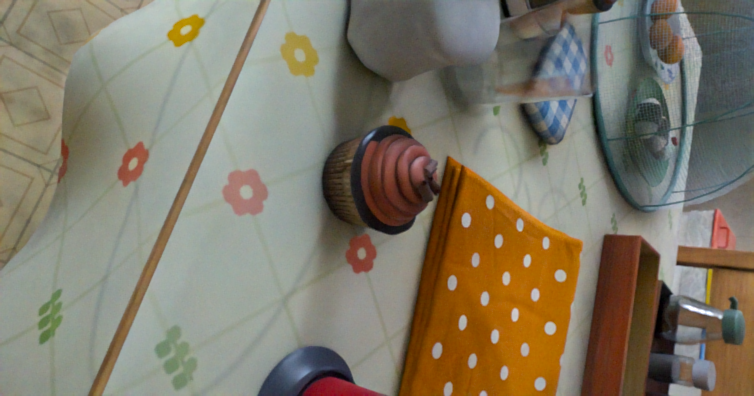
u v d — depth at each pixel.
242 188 0.291
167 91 0.314
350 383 0.301
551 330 0.501
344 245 0.343
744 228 2.281
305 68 0.322
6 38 0.818
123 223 0.290
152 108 0.314
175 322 0.265
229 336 0.285
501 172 0.474
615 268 0.602
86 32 0.895
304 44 0.322
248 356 0.293
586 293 0.592
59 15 0.868
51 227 0.341
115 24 0.363
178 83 0.313
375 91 0.364
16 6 0.828
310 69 0.325
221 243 0.282
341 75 0.342
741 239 2.271
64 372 0.259
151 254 0.262
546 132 0.505
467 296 0.424
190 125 0.292
